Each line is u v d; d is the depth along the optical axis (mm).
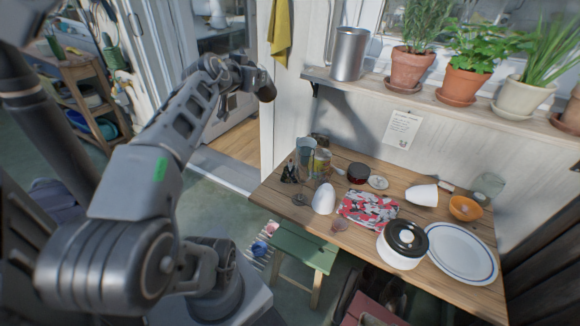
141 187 254
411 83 753
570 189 767
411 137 913
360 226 768
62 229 226
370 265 1273
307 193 865
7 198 283
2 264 216
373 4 839
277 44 907
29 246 275
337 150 1078
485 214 838
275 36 892
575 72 692
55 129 353
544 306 717
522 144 764
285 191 866
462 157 875
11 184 310
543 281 773
